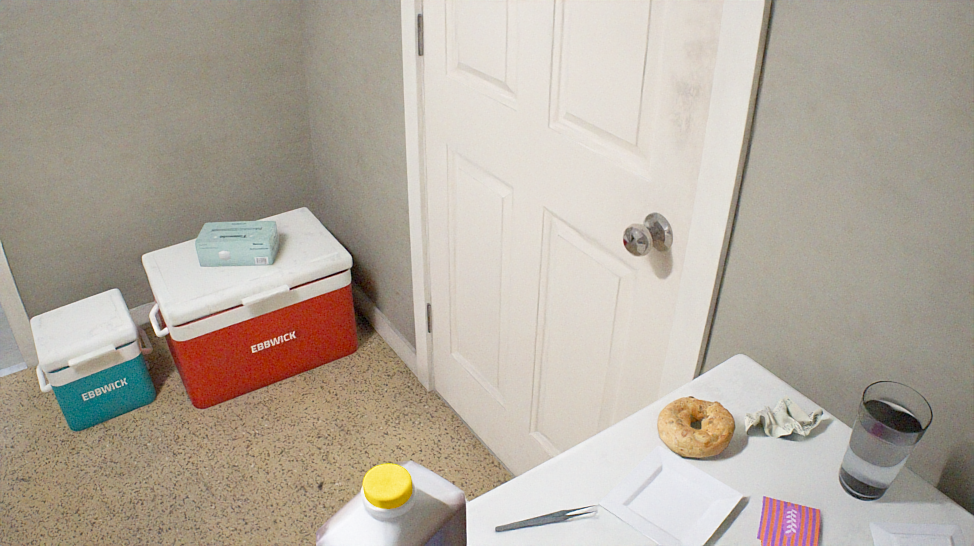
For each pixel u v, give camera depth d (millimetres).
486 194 1560
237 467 1855
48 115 1879
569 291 1402
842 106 797
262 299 1961
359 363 2244
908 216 763
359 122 2033
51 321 1904
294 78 2297
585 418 1485
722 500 730
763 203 944
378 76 1841
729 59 899
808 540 681
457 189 1684
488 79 1437
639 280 1213
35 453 1833
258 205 2429
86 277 2163
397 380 2181
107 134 2012
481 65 1429
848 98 787
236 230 2038
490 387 1835
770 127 897
